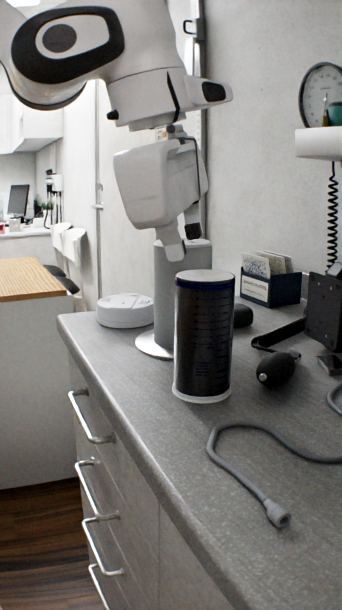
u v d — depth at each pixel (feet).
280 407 1.743
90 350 2.354
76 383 2.879
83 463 2.649
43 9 9.636
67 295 5.254
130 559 2.113
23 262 6.947
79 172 10.166
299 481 1.278
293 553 0.981
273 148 3.500
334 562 0.921
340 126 1.872
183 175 1.542
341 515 1.099
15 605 3.554
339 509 1.126
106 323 2.712
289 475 1.313
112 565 2.607
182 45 4.716
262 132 3.605
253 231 3.937
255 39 3.427
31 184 17.797
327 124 2.143
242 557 0.988
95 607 3.680
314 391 1.864
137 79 1.356
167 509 1.291
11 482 5.524
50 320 5.243
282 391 1.878
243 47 3.622
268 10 3.143
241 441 1.519
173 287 2.231
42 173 15.976
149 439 1.543
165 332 2.313
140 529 1.873
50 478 5.736
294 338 2.503
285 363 1.866
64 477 5.816
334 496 1.188
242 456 1.430
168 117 1.440
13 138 14.850
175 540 1.447
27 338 5.182
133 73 1.351
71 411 5.626
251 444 1.497
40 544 4.564
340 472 1.300
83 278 10.699
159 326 2.337
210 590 1.198
